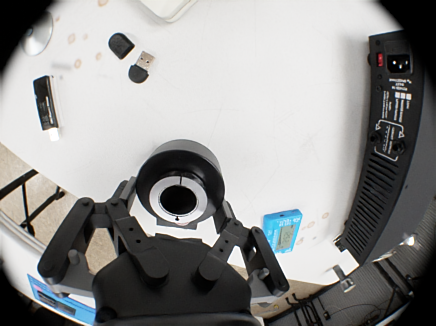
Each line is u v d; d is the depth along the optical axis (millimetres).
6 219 215
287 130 155
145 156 155
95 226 93
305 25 110
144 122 140
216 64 124
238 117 146
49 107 109
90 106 127
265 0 100
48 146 137
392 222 135
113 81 121
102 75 117
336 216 223
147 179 128
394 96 100
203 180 133
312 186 190
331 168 181
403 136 102
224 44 117
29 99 111
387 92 106
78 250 69
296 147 165
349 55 123
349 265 326
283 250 223
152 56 111
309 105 145
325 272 315
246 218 202
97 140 142
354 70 130
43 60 98
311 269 294
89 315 375
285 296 1779
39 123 124
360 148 172
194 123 145
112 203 96
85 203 85
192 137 151
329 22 108
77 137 138
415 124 86
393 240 161
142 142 148
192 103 137
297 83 135
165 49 115
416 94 77
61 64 104
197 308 61
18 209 858
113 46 101
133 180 131
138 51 113
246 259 120
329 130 159
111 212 91
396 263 1216
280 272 94
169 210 133
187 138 151
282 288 82
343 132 161
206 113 142
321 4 100
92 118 132
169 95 132
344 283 259
